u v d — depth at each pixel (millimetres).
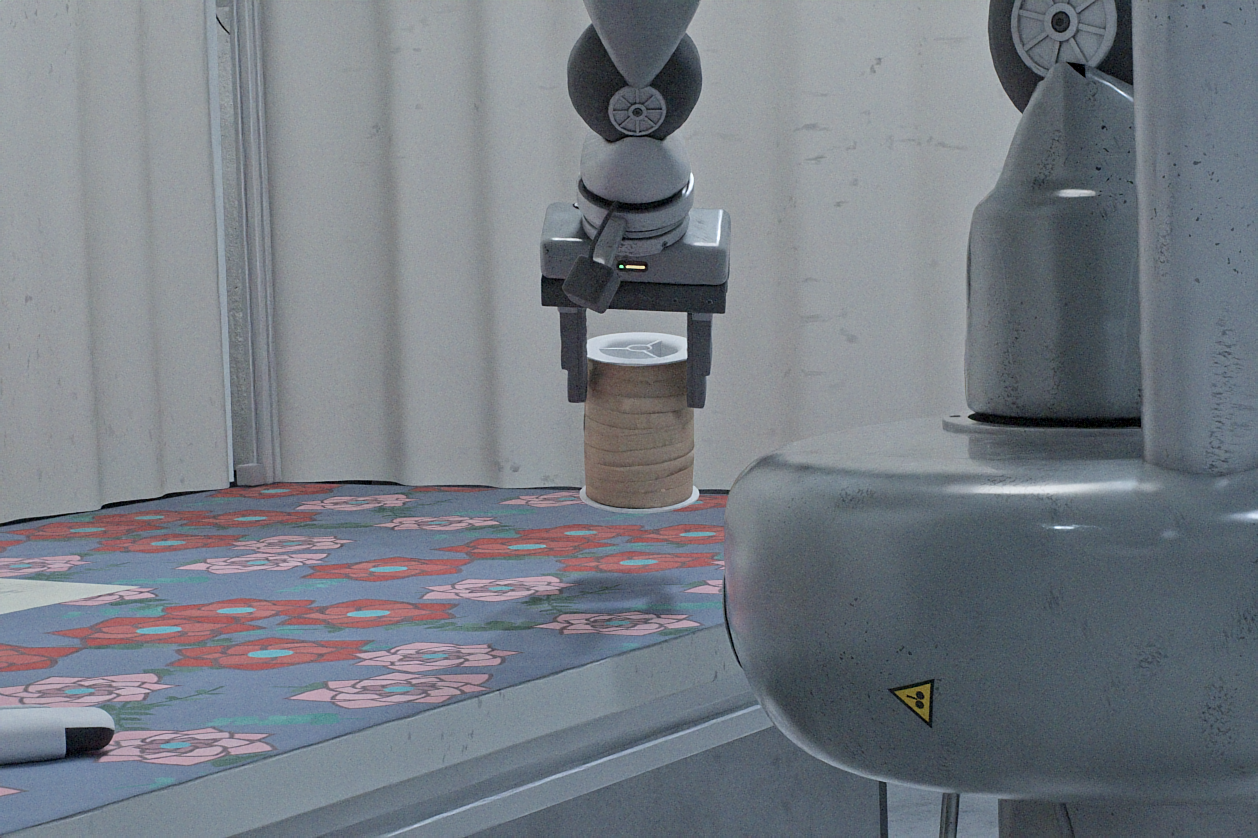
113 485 2584
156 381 2616
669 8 1738
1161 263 1234
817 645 1289
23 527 2419
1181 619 1214
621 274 1863
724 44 2472
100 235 2565
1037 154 1380
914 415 2419
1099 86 1361
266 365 2681
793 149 2428
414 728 1524
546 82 2555
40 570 2145
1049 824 1388
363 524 2355
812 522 1289
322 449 2697
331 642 1766
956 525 1244
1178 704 1221
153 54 2620
